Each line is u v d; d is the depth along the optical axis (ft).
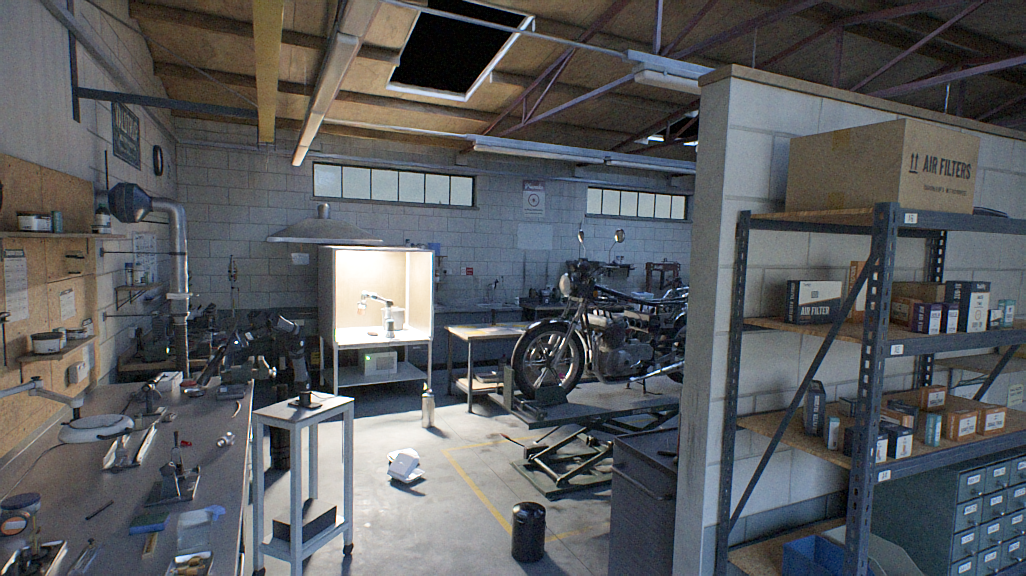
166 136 19.072
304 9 14.772
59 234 7.105
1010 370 7.113
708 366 5.723
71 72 9.717
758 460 6.171
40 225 6.977
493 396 13.872
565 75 19.295
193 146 21.249
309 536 9.305
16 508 5.655
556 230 28.898
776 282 6.013
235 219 22.127
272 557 9.963
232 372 10.978
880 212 4.333
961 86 18.769
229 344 7.859
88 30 10.784
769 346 6.067
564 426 17.609
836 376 6.659
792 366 6.274
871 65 19.838
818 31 16.271
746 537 6.207
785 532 6.342
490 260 27.353
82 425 5.606
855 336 4.629
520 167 27.597
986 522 5.525
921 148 4.651
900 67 20.138
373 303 22.384
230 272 20.246
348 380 19.782
